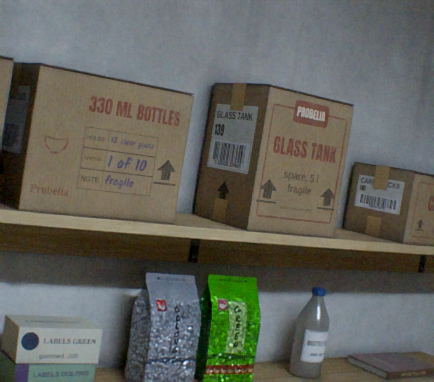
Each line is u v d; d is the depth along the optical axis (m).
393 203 1.863
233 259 1.800
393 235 1.852
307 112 1.592
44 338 1.373
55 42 1.486
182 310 1.580
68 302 1.582
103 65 1.555
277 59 1.815
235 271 1.829
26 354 1.357
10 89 1.327
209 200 1.670
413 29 2.081
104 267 1.621
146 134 1.379
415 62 2.103
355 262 2.043
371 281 2.116
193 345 1.600
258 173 1.543
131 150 1.364
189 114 1.430
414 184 1.822
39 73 1.237
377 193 1.909
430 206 1.870
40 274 1.537
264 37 1.784
